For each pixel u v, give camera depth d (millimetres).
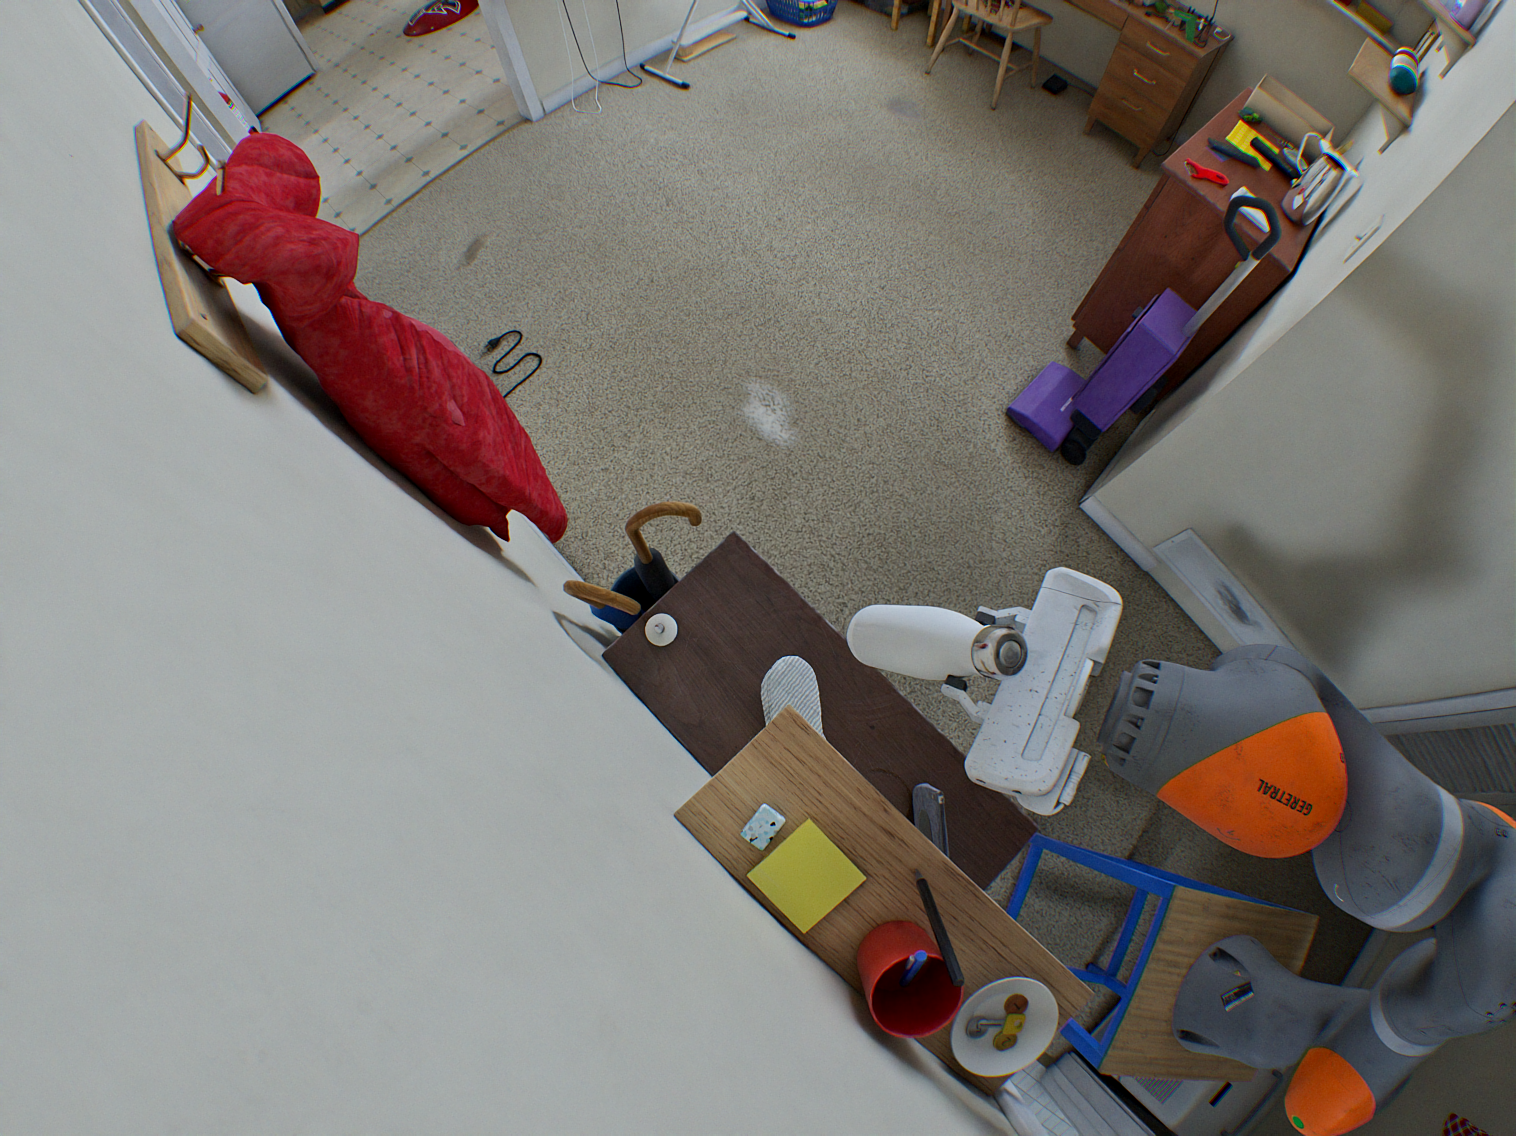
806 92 2378
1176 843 1511
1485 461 593
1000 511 1804
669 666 936
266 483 286
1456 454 647
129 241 260
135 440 175
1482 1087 466
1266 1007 588
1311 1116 369
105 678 102
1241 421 1084
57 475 117
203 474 220
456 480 698
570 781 380
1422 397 661
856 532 1799
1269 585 1308
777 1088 224
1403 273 568
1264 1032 563
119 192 275
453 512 732
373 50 2842
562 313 2048
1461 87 408
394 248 2205
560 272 2103
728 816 521
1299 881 1430
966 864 841
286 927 106
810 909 489
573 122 2373
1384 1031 323
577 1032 166
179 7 1654
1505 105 247
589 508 1843
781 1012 313
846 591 1753
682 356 1977
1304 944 753
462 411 638
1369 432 808
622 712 729
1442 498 719
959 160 2230
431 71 2646
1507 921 204
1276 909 782
